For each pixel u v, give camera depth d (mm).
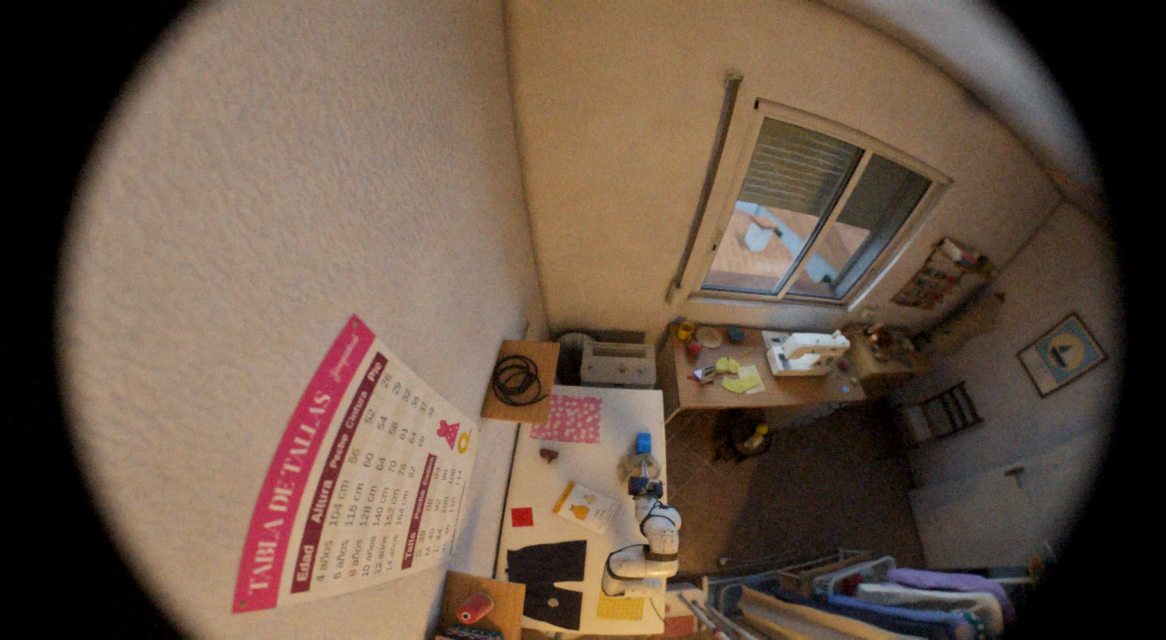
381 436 351
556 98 711
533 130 807
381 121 273
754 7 386
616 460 1066
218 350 126
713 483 1625
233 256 135
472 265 667
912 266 1050
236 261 139
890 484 1399
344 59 168
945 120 428
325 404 252
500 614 399
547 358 901
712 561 1262
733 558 1259
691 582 1179
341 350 284
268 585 99
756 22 425
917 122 493
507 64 599
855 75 461
